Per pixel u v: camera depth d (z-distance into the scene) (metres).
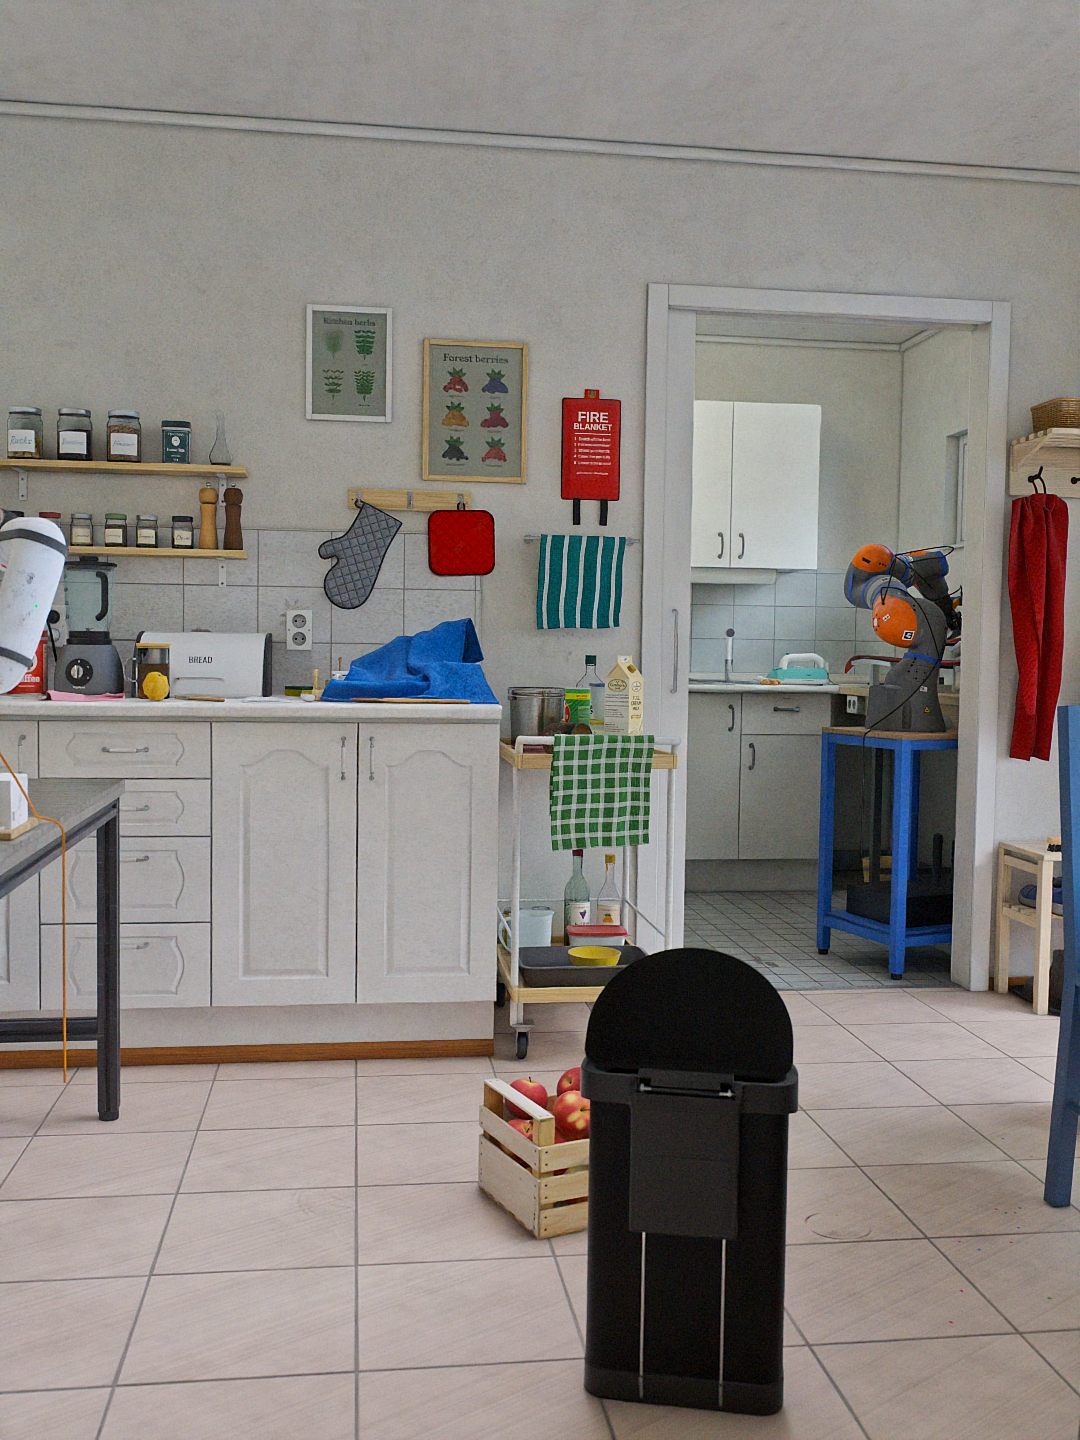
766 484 5.967
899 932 4.308
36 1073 3.260
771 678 5.924
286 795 3.285
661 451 3.960
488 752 3.347
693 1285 1.846
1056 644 4.080
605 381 3.937
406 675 3.517
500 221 3.870
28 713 3.164
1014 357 4.104
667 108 3.637
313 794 3.294
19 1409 1.832
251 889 3.287
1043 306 4.108
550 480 3.932
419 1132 2.900
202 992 3.284
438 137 3.806
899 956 4.313
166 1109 3.020
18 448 3.625
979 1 3.017
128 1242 2.347
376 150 3.812
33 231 3.699
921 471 6.168
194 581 3.802
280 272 3.795
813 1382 1.927
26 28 3.218
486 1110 2.564
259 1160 2.730
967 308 4.063
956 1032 3.731
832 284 4.014
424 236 3.843
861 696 5.600
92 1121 2.938
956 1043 3.624
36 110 3.656
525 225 3.881
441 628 3.653
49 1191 2.560
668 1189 1.803
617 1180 1.857
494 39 3.240
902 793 4.282
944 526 5.934
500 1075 3.298
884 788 6.489
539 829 3.985
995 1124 3.002
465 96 3.577
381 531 3.826
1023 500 4.020
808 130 3.775
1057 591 4.058
